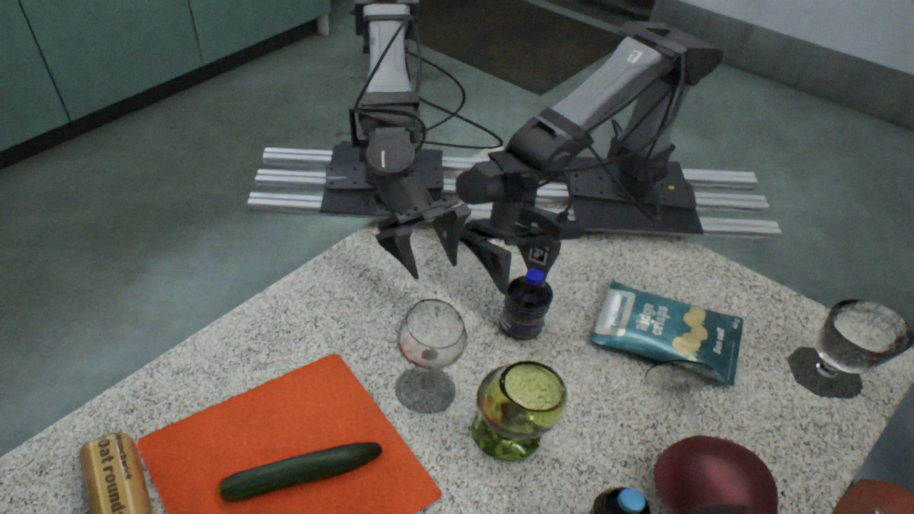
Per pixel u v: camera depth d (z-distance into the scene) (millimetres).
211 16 2598
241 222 2244
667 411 1022
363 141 1025
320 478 930
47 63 2257
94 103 2464
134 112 2698
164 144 2548
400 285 1203
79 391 1791
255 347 1111
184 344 1116
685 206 1285
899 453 1451
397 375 1070
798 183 2362
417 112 1022
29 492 940
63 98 2369
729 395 1040
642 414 1018
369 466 960
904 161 2444
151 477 954
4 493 939
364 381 1063
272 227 2226
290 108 2709
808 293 2010
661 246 1266
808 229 2201
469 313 1157
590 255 1251
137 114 2688
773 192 2330
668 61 1007
